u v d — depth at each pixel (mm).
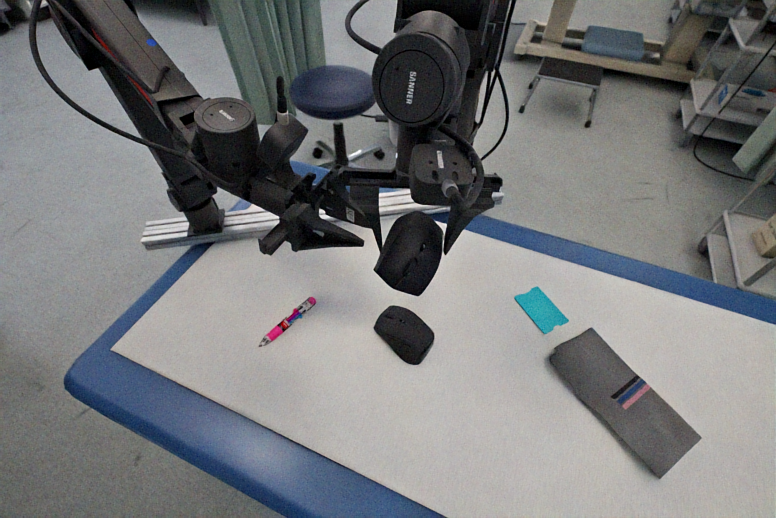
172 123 459
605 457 554
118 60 471
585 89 2568
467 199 254
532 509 511
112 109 2297
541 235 851
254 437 569
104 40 462
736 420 591
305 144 2100
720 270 1450
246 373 625
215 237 800
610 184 1925
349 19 396
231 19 1509
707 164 2049
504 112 2357
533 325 692
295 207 420
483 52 509
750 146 1667
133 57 459
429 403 599
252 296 722
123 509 1014
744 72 2780
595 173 1981
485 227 862
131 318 694
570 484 531
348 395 605
